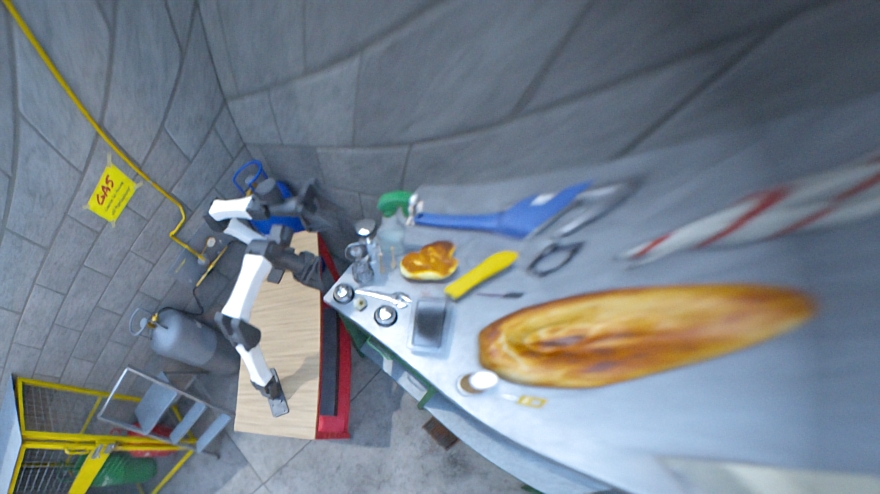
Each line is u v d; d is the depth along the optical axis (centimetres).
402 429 138.0
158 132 96.5
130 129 91.6
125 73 83.8
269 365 107.7
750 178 50.5
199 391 244.6
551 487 90.1
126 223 119.7
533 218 57.4
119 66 82.6
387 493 137.6
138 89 86.8
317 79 71.7
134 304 160.1
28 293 116.5
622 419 49.2
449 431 121.3
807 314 44.3
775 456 45.2
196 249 152.4
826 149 49.2
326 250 112.0
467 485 113.1
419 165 70.1
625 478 48.5
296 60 72.7
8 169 83.5
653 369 47.0
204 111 99.4
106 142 90.7
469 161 63.9
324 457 166.5
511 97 55.6
